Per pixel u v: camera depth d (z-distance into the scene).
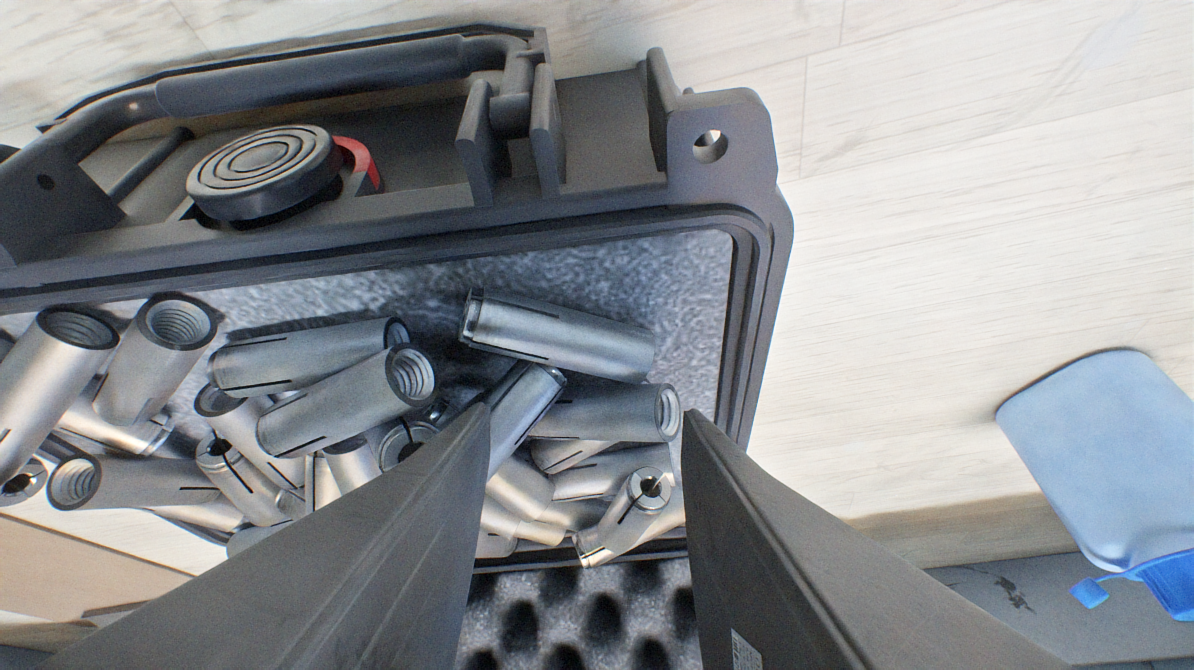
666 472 0.147
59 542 0.362
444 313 0.109
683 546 0.189
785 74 0.143
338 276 0.100
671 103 0.080
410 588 0.061
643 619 0.181
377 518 0.057
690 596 0.193
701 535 0.082
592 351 0.103
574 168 0.107
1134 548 0.217
